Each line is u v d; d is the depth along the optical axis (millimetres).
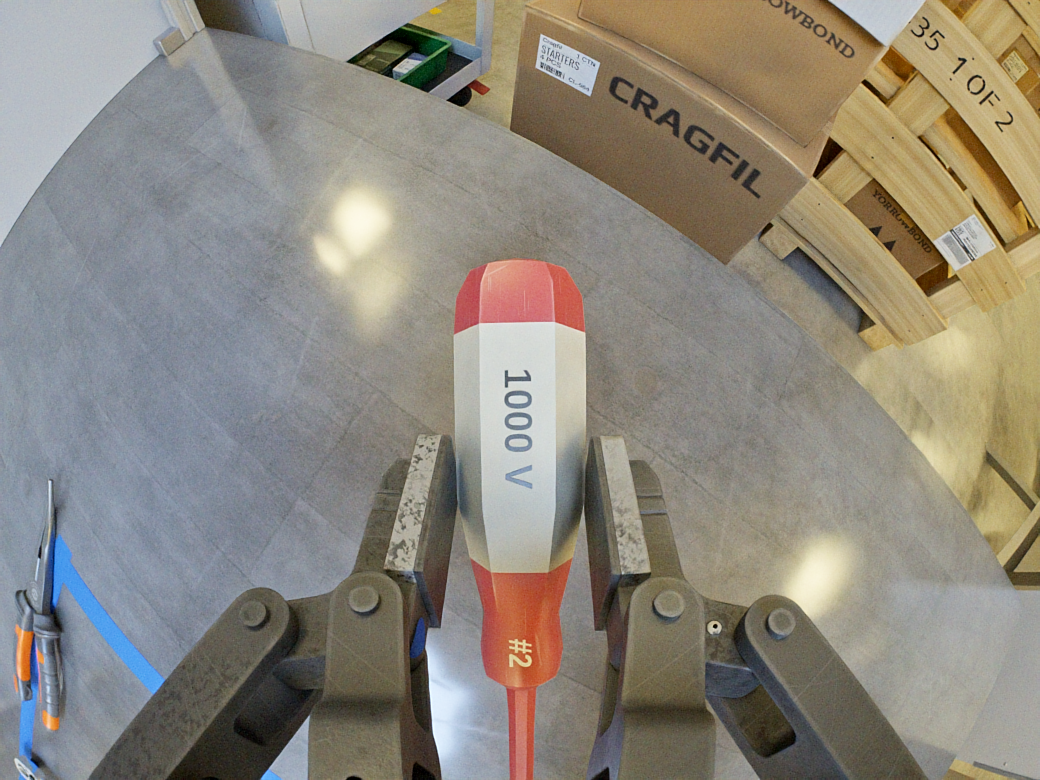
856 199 845
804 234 978
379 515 85
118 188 267
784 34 333
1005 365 1182
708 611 66
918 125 511
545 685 222
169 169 272
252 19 454
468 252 271
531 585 96
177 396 238
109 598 204
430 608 78
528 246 274
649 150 602
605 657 228
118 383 235
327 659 55
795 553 247
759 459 258
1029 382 1197
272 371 247
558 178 288
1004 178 450
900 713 221
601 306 270
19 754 126
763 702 62
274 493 233
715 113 467
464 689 218
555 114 657
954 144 487
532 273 96
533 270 97
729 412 262
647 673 54
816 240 962
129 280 251
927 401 1078
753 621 58
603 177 721
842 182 782
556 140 712
